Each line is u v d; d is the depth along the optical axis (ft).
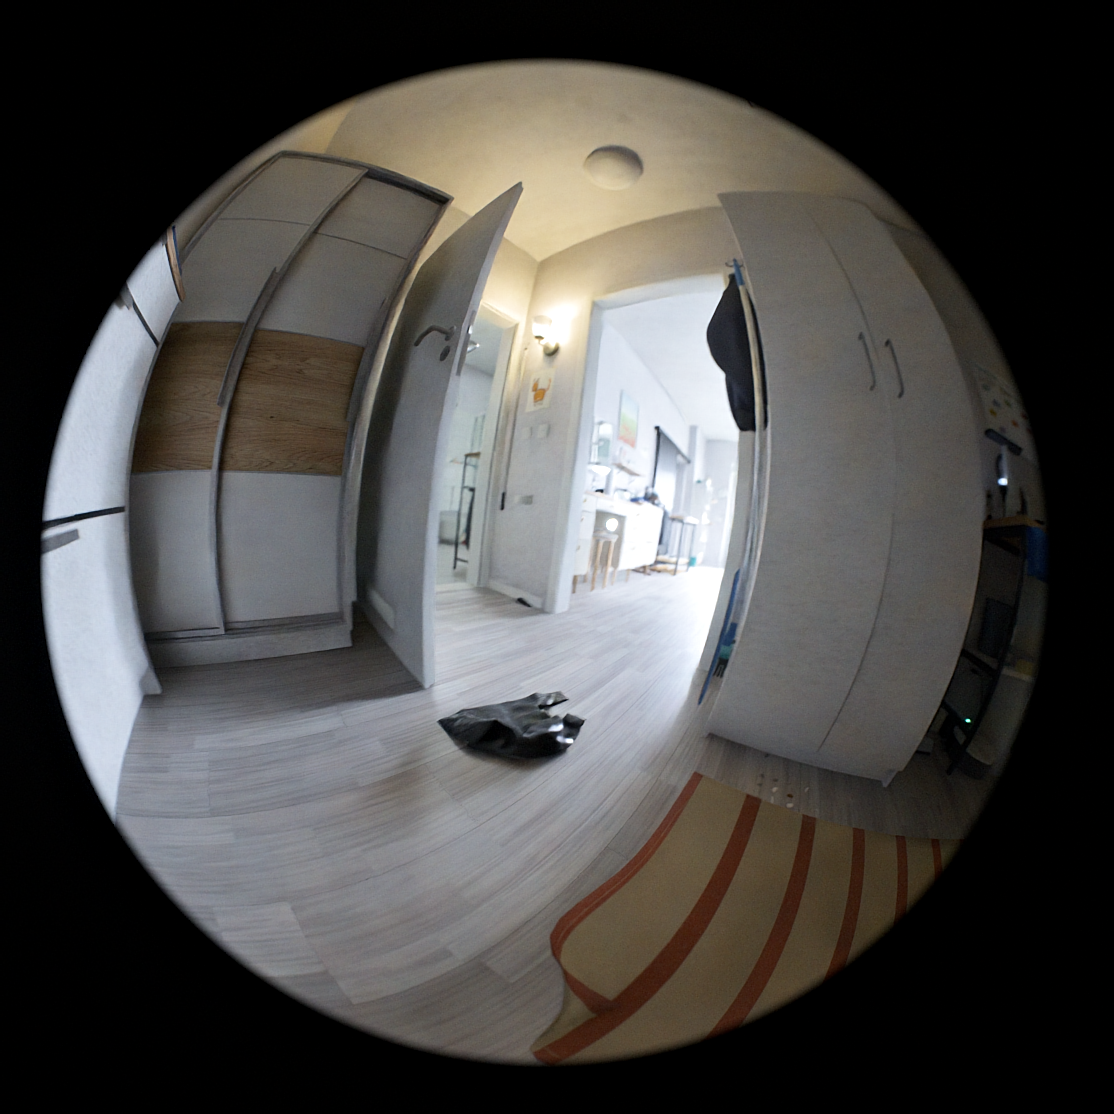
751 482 3.087
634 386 10.068
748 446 3.013
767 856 0.773
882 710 0.996
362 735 1.696
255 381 1.508
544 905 0.727
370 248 1.671
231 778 0.718
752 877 0.665
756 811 1.179
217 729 0.971
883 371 0.827
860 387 1.047
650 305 6.483
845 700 1.281
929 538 0.790
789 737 1.568
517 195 1.614
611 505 7.196
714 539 18.548
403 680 2.572
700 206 2.154
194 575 1.364
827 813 0.878
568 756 1.935
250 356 1.341
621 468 10.032
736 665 1.963
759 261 1.244
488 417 6.117
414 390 2.551
